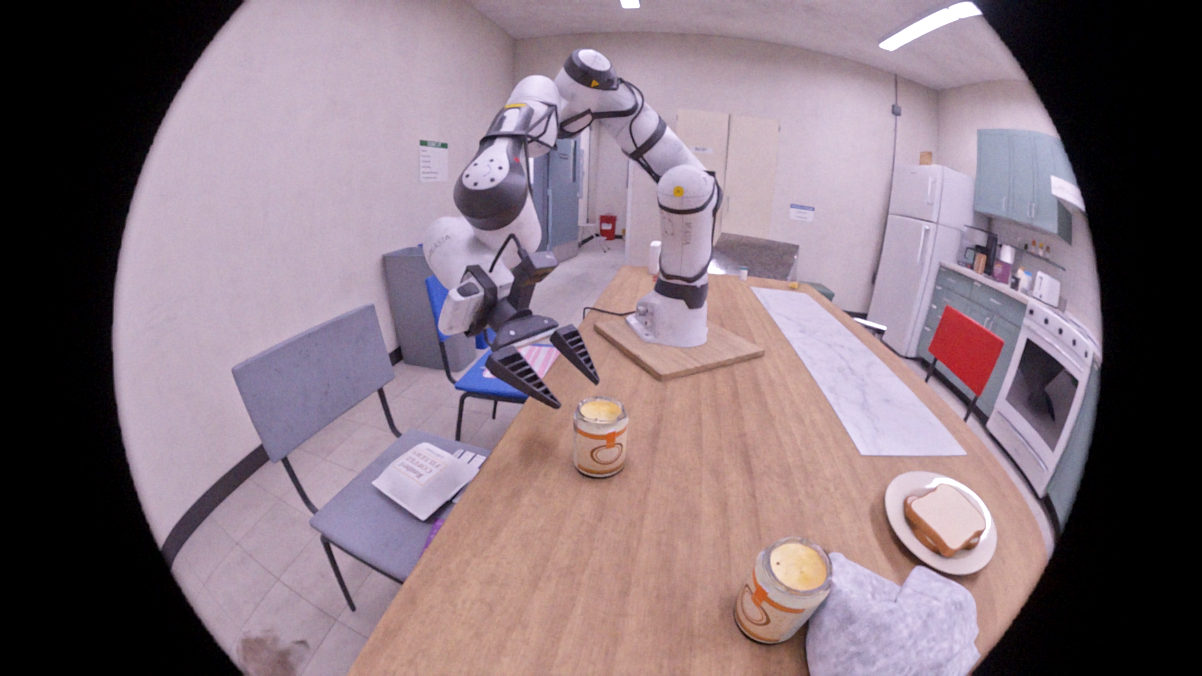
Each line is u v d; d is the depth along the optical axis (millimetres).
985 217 2048
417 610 268
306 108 1232
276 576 787
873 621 184
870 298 3485
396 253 2131
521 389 431
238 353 1129
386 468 742
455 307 433
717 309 1154
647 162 727
